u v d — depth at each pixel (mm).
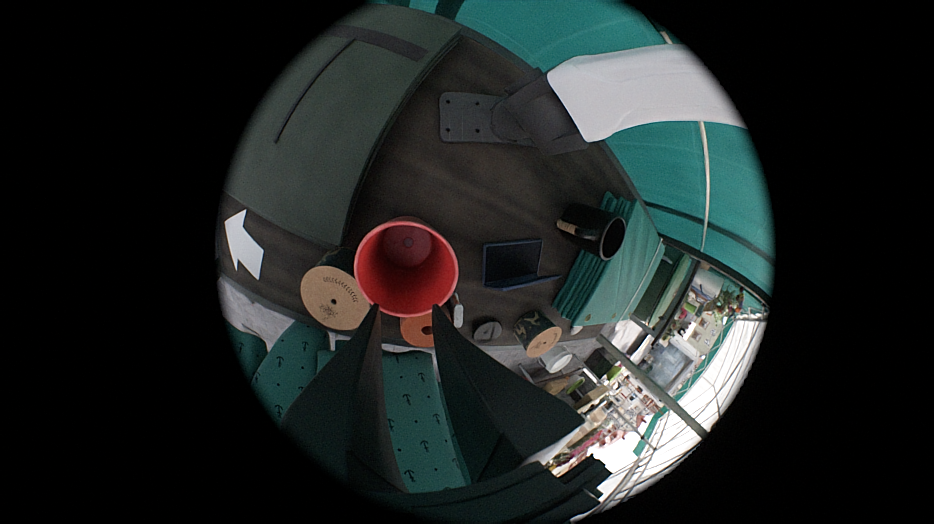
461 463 171
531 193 299
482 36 156
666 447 895
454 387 56
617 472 1190
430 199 239
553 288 419
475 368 50
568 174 314
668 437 1128
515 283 329
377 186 203
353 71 100
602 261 349
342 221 166
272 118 66
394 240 231
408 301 200
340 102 112
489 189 268
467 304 334
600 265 352
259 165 80
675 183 720
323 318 166
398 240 234
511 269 333
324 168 135
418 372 293
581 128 113
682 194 748
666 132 470
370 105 131
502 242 309
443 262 218
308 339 192
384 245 228
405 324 258
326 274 154
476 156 240
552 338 387
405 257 247
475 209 271
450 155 226
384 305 174
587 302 357
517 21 310
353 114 127
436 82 175
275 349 125
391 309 178
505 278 336
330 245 174
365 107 129
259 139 65
